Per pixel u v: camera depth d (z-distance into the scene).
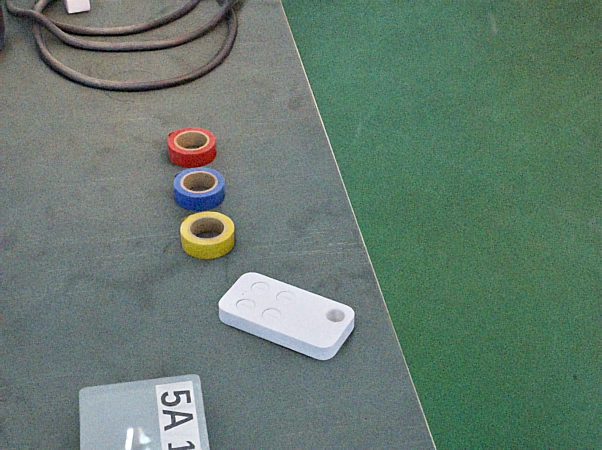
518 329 2.200
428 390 2.069
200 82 1.389
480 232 2.438
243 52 1.448
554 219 2.476
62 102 1.349
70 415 0.959
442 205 2.513
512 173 2.611
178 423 0.900
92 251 1.131
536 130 2.754
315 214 1.182
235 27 1.481
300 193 1.211
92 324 1.047
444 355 2.141
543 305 2.255
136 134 1.297
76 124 1.312
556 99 2.866
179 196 1.182
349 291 1.087
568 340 2.177
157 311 1.062
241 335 1.037
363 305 1.071
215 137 1.261
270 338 1.028
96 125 1.311
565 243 2.411
